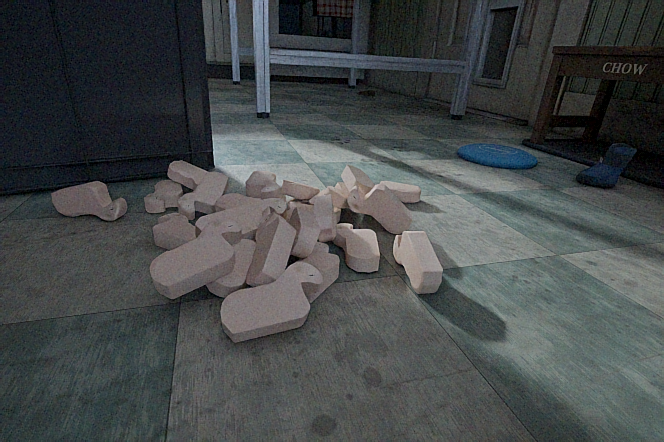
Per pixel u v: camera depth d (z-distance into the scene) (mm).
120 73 574
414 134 1186
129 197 575
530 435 245
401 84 2452
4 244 426
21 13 488
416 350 310
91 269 390
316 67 2787
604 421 258
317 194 570
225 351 296
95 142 590
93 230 470
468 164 880
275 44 2631
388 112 1616
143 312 333
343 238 450
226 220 369
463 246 489
